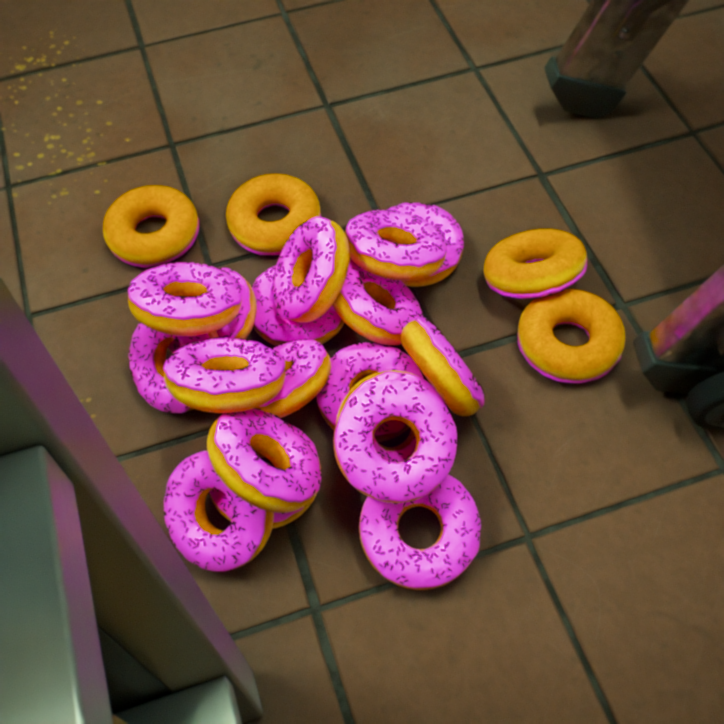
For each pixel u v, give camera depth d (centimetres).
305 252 82.9
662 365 76.1
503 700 67.8
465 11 114.2
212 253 93.3
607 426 80.4
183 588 42.9
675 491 76.7
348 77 107.9
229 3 116.9
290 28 114.1
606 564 73.4
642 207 94.8
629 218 94.0
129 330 88.2
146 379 80.9
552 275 82.0
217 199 97.6
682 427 80.1
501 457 79.1
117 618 39.2
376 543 70.9
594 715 67.0
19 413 23.6
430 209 91.0
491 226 94.0
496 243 92.7
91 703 22.0
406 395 71.0
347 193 97.4
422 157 100.0
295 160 100.5
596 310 83.3
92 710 21.9
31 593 22.6
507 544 75.0
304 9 116.2
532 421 81.0
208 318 75.1
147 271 79.3
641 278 89.5
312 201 92.3
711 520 75.1
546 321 82.9
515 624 70.9
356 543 75.1
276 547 75.1
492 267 85.4
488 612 71.5
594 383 83.0
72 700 21.1
